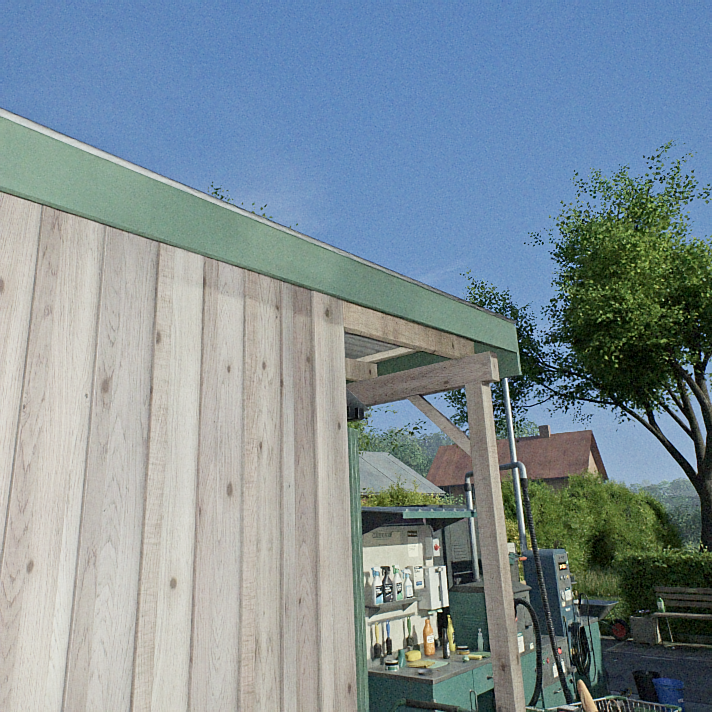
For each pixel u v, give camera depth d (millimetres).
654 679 6568
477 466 2828
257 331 1804
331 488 1933
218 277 1731
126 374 1462
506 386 8570
